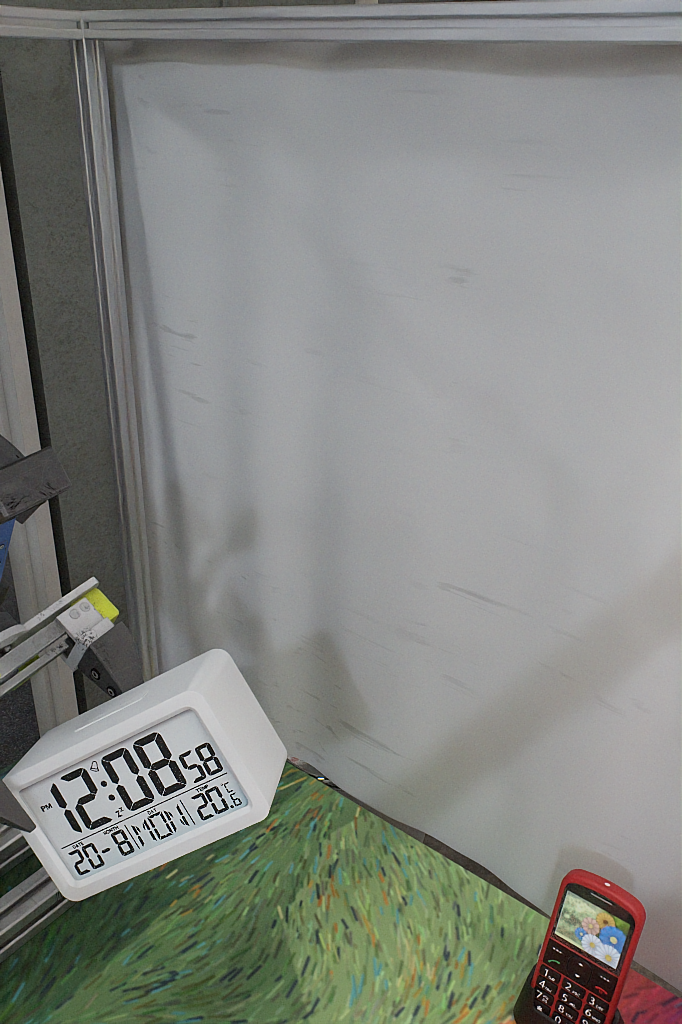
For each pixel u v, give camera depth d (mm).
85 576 1636
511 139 527
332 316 660
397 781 798
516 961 692
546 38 466
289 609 811
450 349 604
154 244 750
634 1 434
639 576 567
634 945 590
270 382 719
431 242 582
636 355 520
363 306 635
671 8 425
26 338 1420
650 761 618
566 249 530
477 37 489
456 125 543
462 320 591
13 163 1282
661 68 460
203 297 735
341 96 589
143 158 724
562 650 630
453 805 770
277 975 677
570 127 503
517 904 739
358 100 580
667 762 611
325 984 671
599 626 601
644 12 433
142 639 941
